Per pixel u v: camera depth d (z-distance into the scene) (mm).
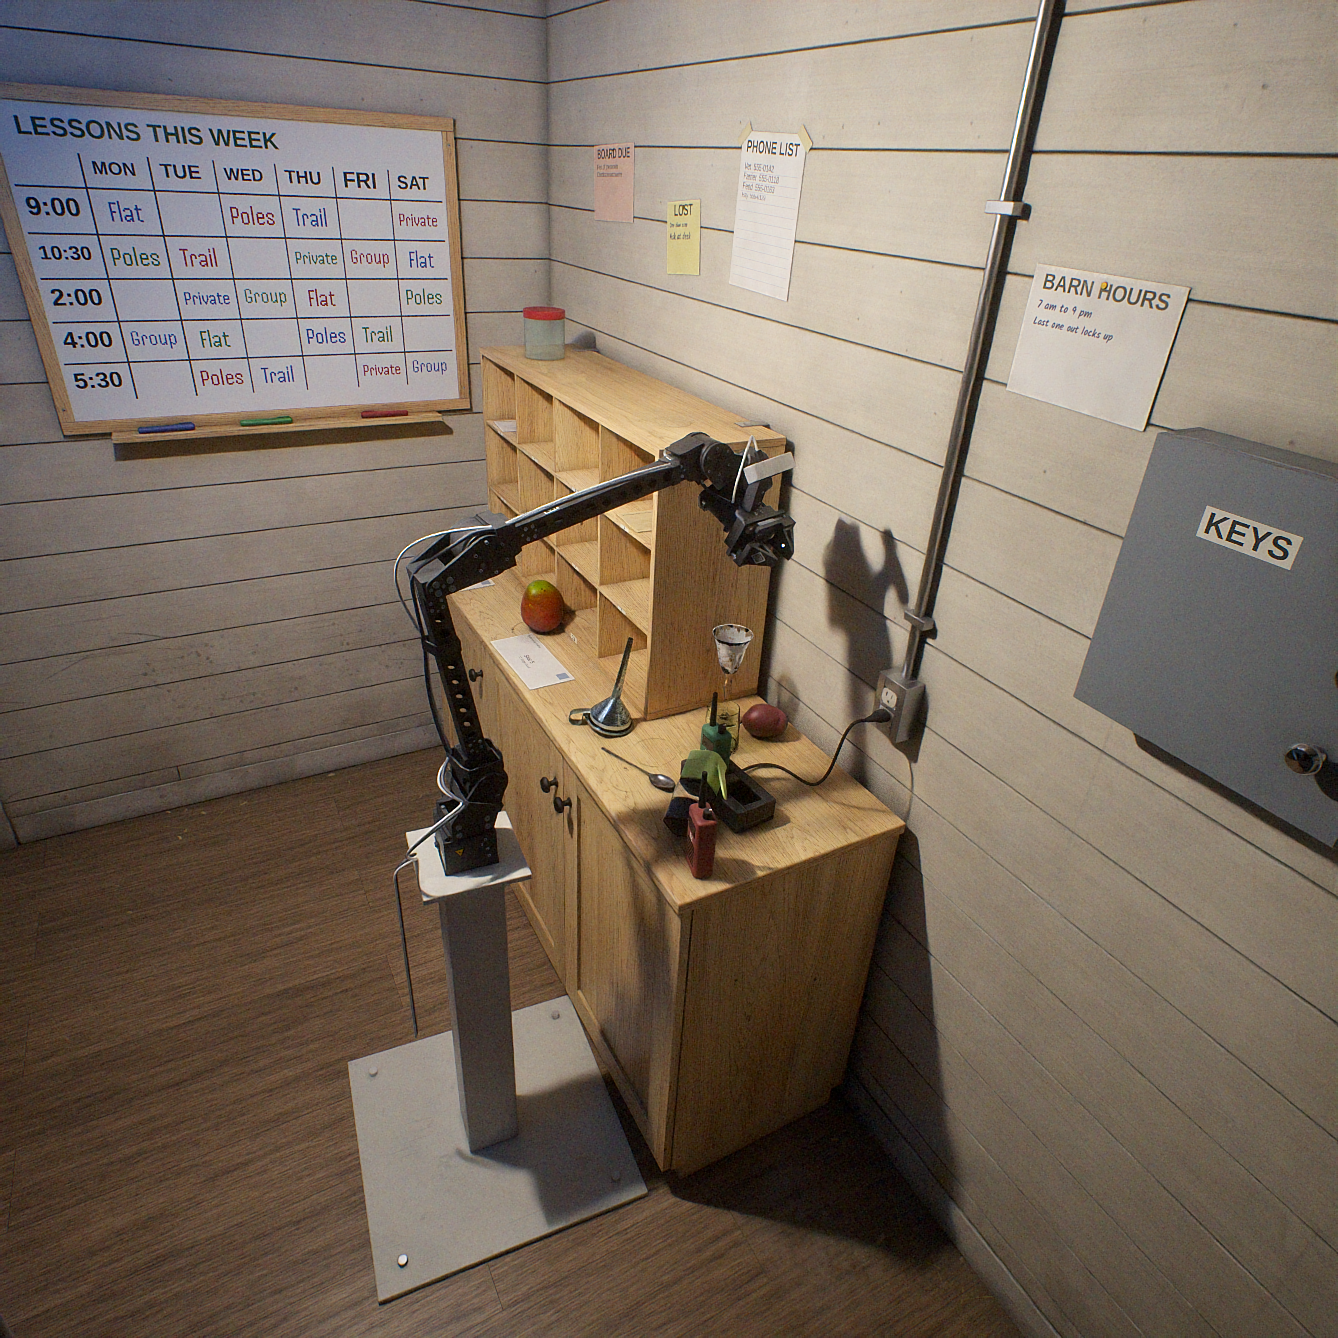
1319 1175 1041
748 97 1579
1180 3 926
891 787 1605
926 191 1268
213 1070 1935
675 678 1777
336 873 2484
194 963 2185
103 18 1837
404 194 2235
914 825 1569
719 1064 1632
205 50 1938
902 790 1579
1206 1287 1211
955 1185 1666
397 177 2211
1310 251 866
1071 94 1049
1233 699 943
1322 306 866
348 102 2104
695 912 1390
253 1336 1506
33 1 1778
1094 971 1277
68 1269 1580
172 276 2081
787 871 1443
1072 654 1203
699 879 1398
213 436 2210
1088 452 1122
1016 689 1302
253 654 2596
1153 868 1156
